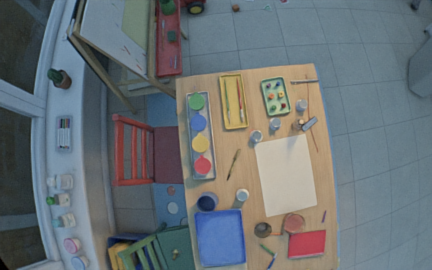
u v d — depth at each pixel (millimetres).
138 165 1491
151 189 1451
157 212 1412
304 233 839
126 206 1426
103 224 1259
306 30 1675
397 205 1326
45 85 980
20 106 772
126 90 1317
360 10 1716
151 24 1044
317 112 962
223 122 968
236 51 1651
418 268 1133
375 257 1237
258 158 928
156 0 1220
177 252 1067
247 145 943
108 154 1515
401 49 1619
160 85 1143
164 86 1189
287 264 813
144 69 984
